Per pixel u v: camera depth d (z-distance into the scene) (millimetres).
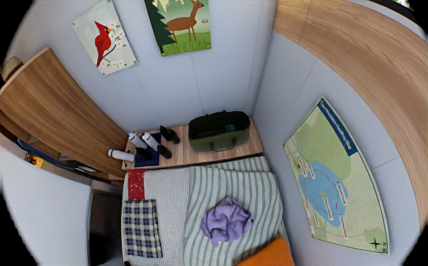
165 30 451
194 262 481
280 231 604
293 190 579
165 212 738
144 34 448
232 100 996
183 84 782
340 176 269
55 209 262
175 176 900
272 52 594
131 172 907
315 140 389
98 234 735
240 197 717
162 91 793
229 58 671
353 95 219
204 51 610
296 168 527
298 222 504
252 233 566
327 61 278
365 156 195
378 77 132
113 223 859
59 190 343
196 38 522
